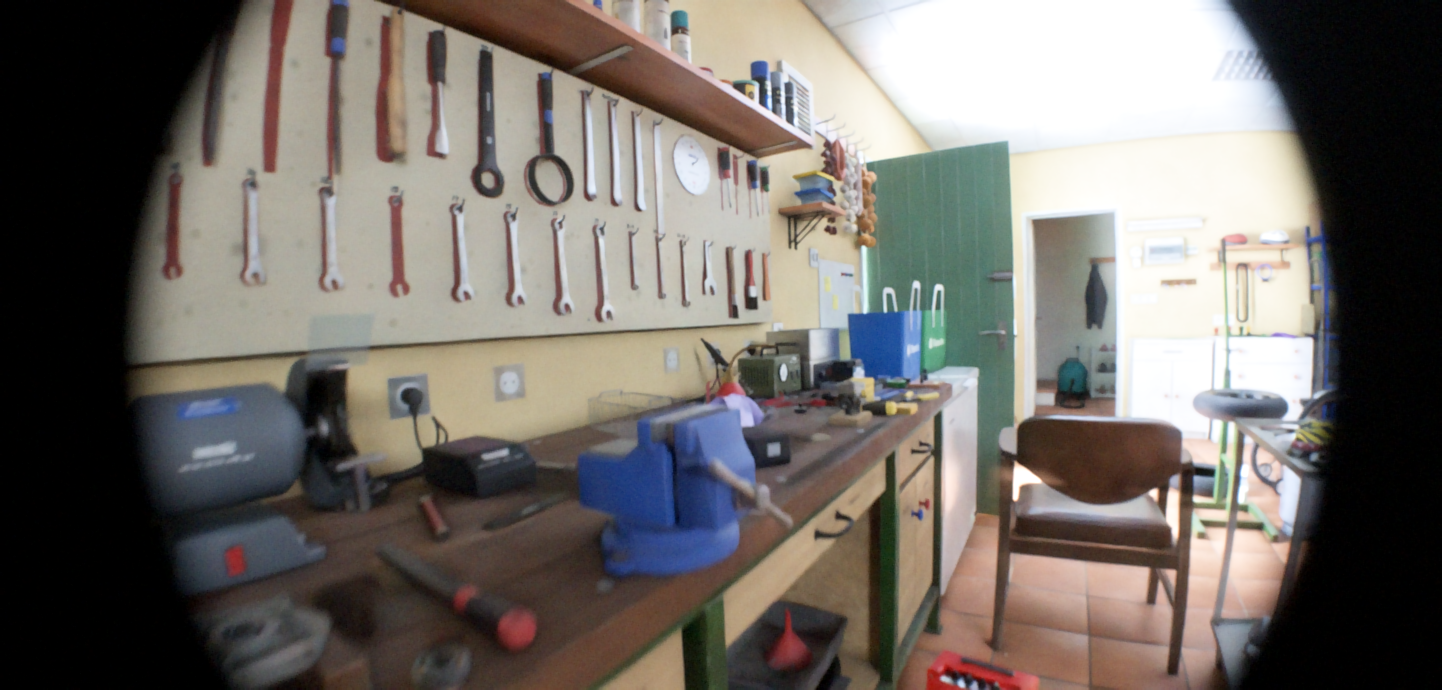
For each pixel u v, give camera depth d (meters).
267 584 0.471
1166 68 2.921
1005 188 2.684
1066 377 6.288
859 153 3.022
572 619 0.436
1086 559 1.606
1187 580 1.436
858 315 2.098
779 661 1.238
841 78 2.832
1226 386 2.531
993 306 2.764
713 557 0.536
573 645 0.399
